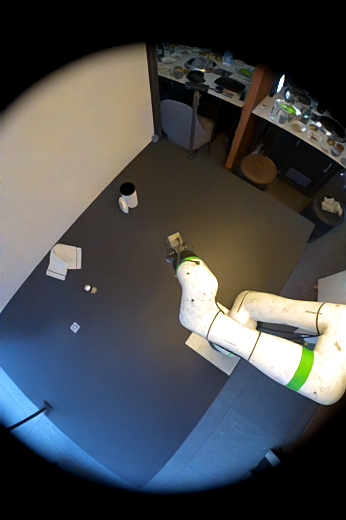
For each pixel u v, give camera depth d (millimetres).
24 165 767
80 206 1226
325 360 461
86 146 983
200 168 1337
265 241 1182
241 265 1148
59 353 1050
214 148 2356
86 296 1131
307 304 613
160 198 1284
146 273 1154
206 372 1004
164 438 923
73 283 1153
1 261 940
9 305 1130
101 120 953
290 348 503
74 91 731
